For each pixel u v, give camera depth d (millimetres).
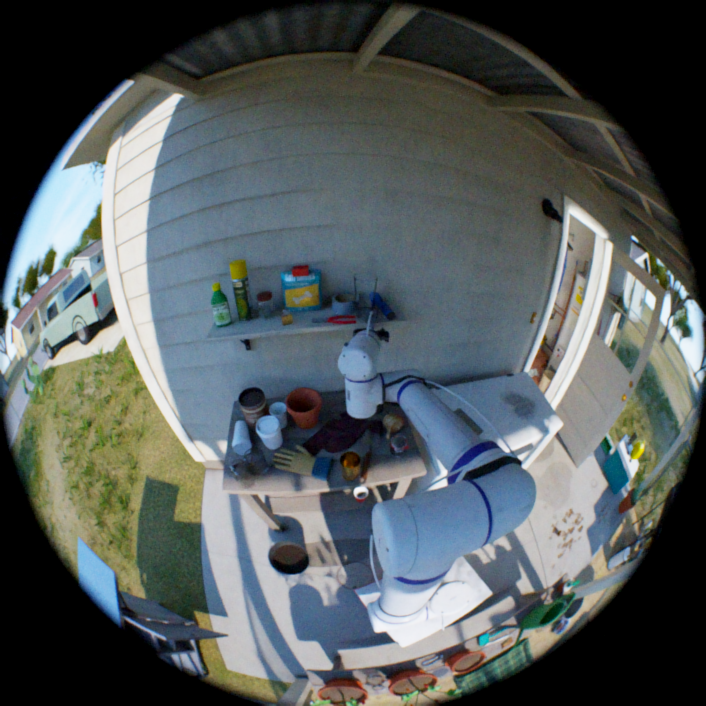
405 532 263
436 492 325
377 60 363
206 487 1624
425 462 1155
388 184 834
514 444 1038
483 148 717
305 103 559
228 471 976
